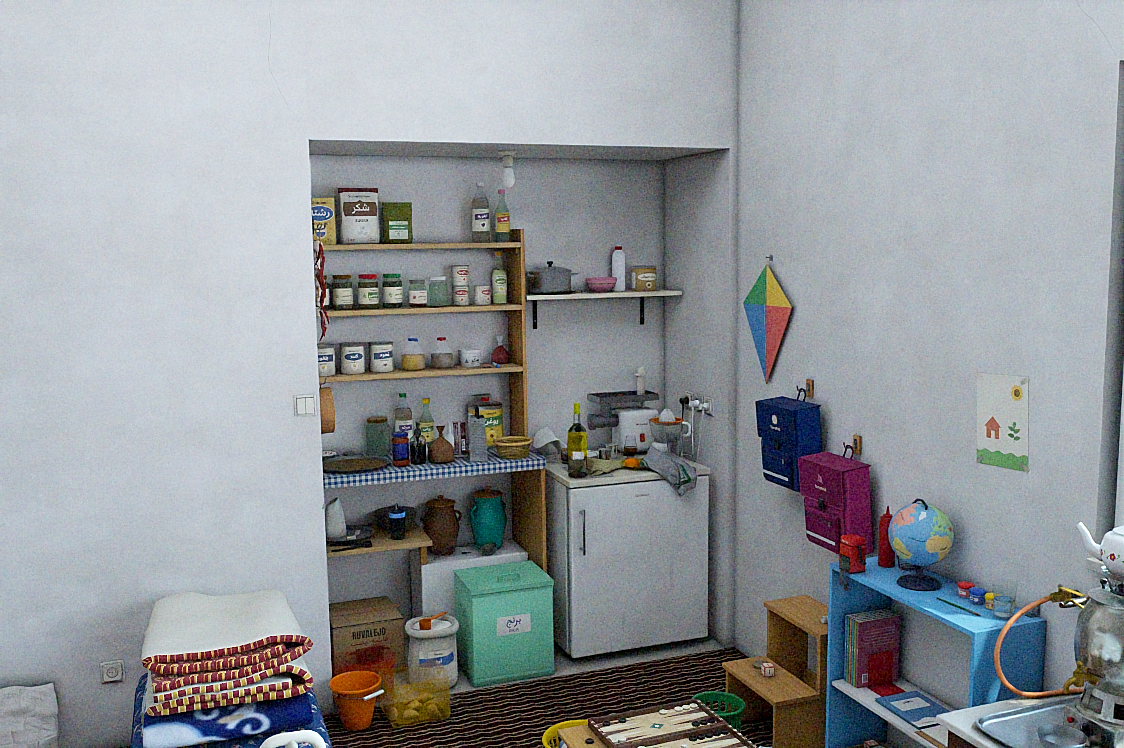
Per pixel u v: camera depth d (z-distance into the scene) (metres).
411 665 4.329
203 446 3.840
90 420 3.695
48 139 3.546
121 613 3.806
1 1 3.450
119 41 3.588
